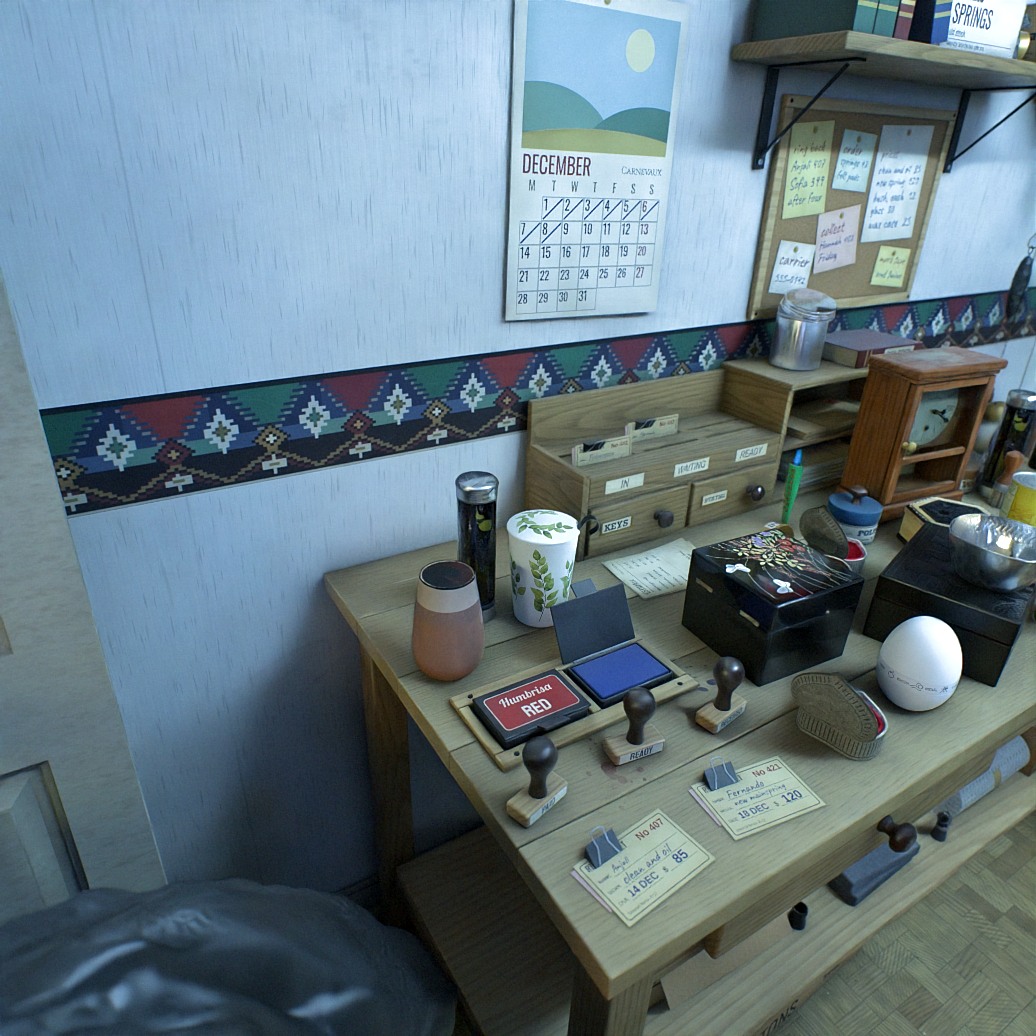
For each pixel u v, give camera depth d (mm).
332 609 1063
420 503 1068
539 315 1033
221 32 719
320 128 800
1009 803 1389
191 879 1127
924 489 1203
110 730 741
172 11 693
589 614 848
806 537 1061
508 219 960
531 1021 1022
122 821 772
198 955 413
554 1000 1048
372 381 952
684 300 1174
